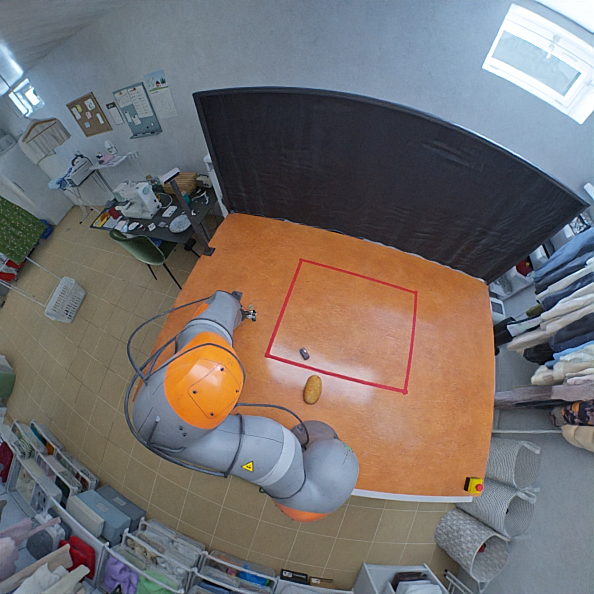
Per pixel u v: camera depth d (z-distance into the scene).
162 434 0.235
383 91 0.908
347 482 0.387
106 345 1.778
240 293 0.799
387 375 0.902
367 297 1.065
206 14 0.601
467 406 0.820
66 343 1.752
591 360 0.510
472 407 0.816
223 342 0.341
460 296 1.077
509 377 1.457
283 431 0.365
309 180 0.961
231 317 0.564
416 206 0.899
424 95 0.838
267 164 0.934
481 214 0.766
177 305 1.035
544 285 0.915
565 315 0.714
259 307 1.036
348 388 0.880
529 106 0.585
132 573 0.585
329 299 1.058
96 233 2.497
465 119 0.853
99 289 2.064
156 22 0.607
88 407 1.488
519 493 0.747
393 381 0.890
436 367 0.910
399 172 0.774
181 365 0.257
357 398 0.862
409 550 1.040
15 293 2.041
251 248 1.188
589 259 0.594
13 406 1.326
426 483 0.682
